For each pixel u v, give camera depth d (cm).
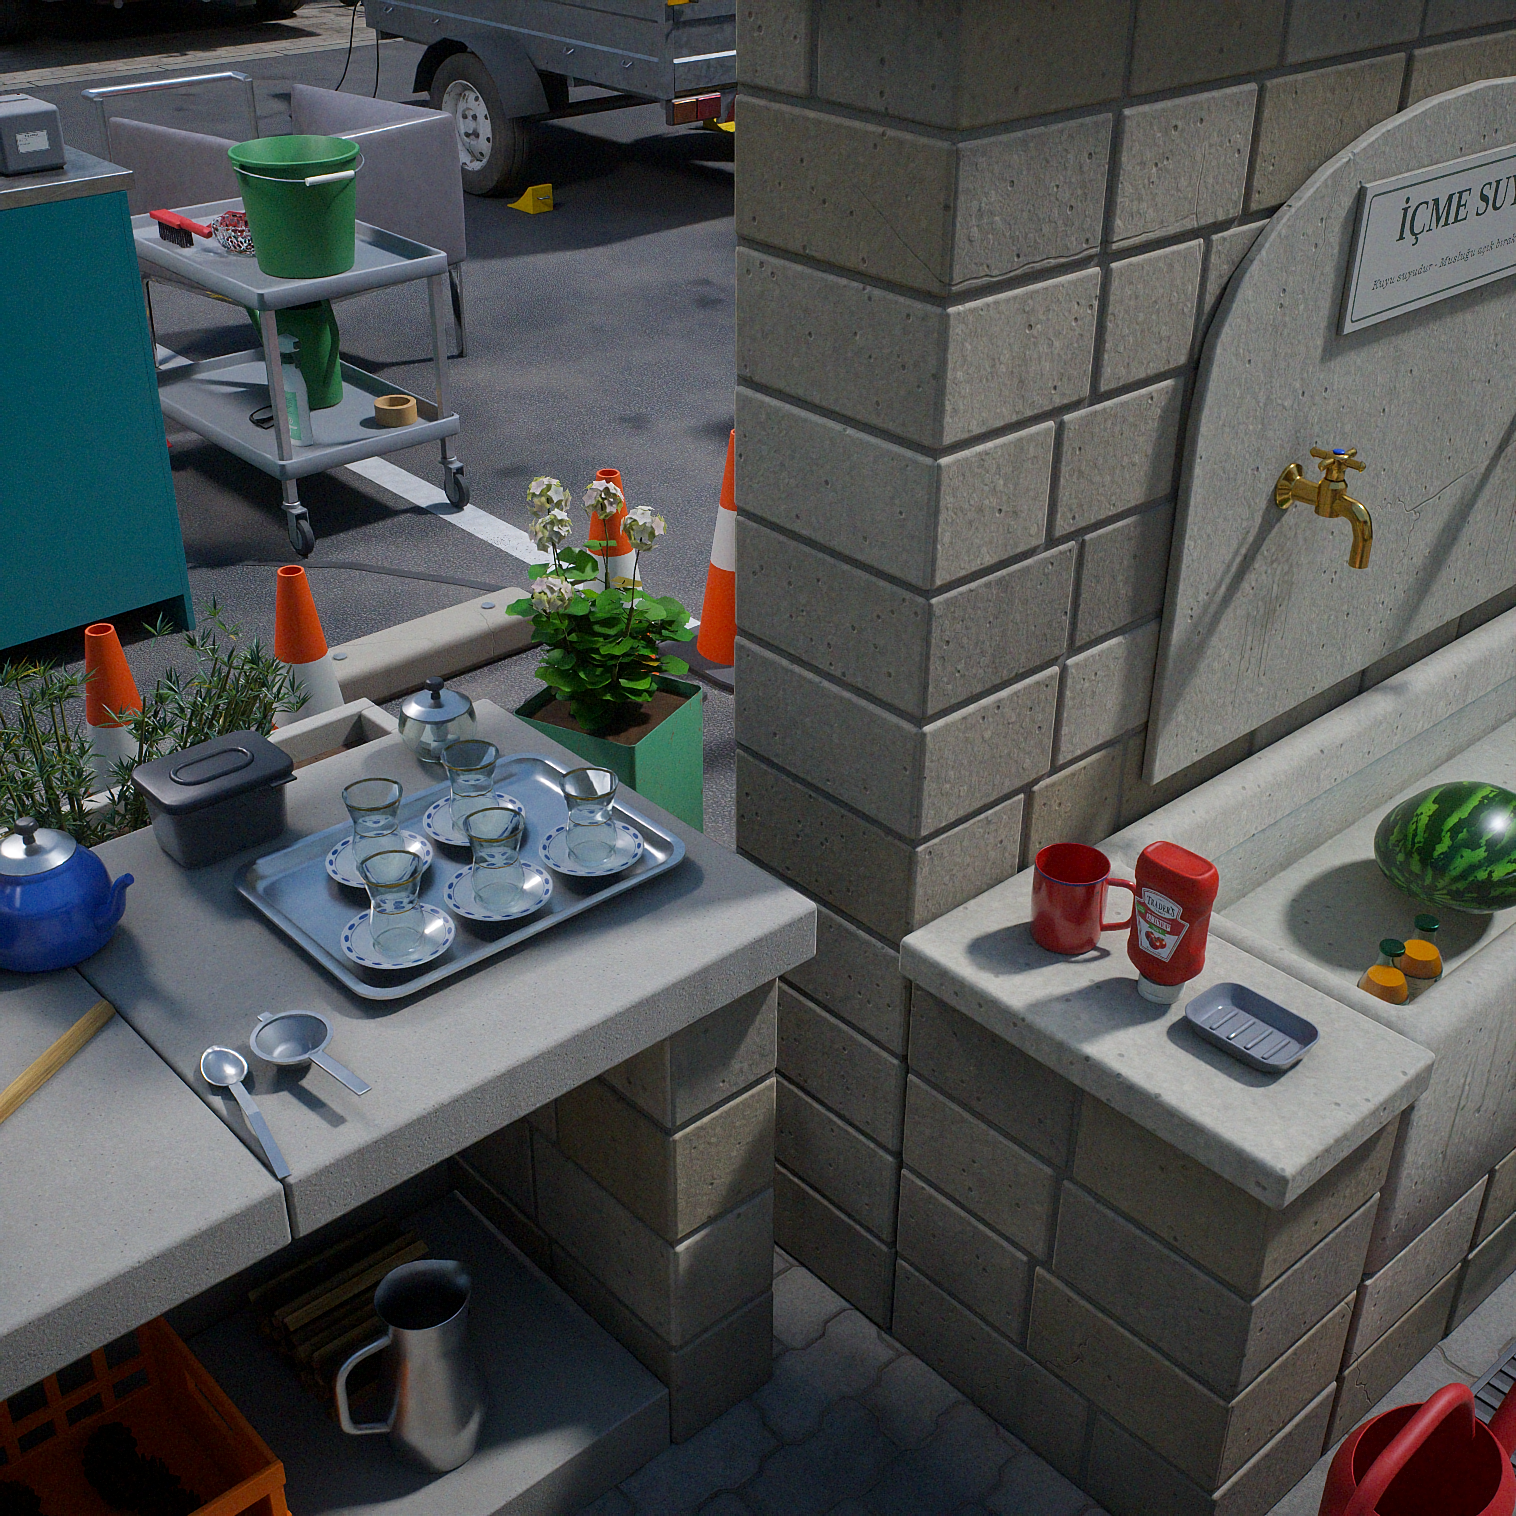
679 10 654.6
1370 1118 180.0
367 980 179.6
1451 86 214.0
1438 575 256.7
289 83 943.6
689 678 388.8
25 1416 209.4
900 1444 220.9
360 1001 177.4
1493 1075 207.5
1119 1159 190.5
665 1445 219.2
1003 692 199.4
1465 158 217.4
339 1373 193.0
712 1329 215.5
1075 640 205.0
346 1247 225.3
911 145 165.8
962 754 198.0
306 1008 176.4
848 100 170.0
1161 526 208.0
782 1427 222.8
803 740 206.8
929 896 204.5
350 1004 177.0
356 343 580.1
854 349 180.2
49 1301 144.4
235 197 499.8
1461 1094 202.4
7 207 345.4
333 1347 211.1
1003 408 180.8
